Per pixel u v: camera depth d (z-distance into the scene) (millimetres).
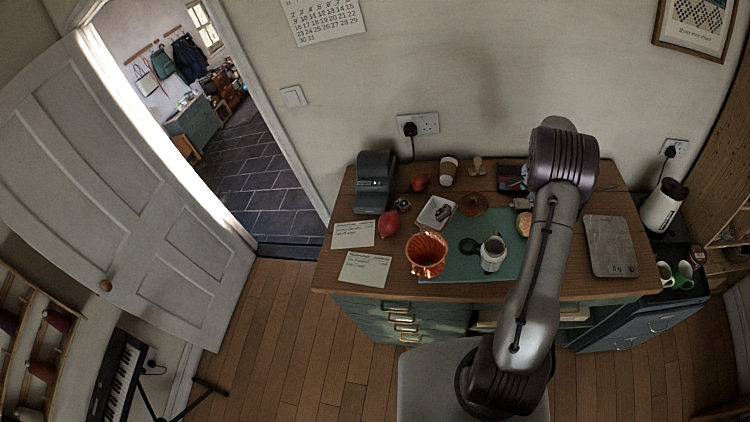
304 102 973
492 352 316
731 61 353
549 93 767
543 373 281
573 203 278
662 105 631
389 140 1068
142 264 1216
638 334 870
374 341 1459
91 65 816
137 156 1181
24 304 606
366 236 931
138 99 1161
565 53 646
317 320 1735
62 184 782
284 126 1090
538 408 361
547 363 290
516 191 881
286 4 684
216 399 1496
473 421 381
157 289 1310
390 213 877
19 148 550
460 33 693
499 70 755
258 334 1754
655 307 668
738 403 397
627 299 658
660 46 477
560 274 283
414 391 439
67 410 683
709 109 534
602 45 580
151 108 2924
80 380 826
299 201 2459
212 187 2992
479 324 1056
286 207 2453
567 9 541
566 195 280
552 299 281
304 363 1570
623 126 760
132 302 1132
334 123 1044
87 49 769
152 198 1284
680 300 611
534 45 660
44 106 636
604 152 873
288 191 2580
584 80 690
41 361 605
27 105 547
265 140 3306
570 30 586
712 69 427
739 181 448
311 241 2148
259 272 2080
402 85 871
